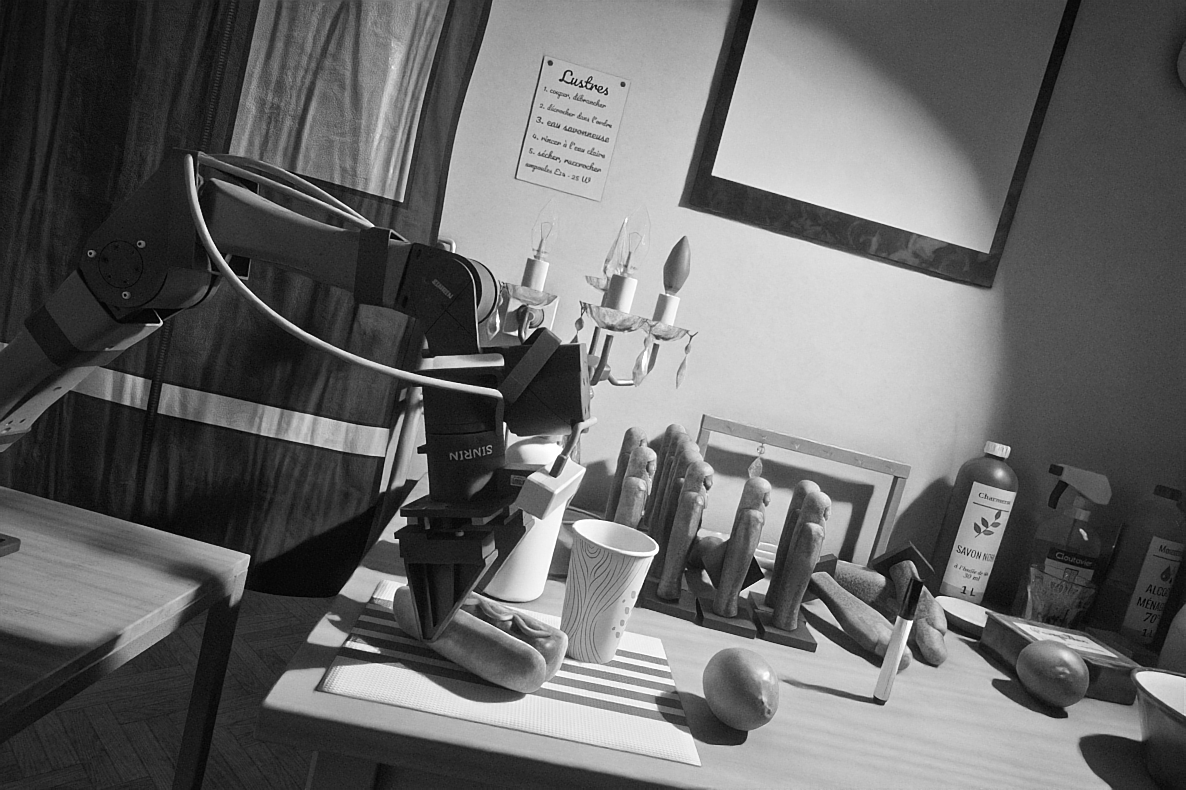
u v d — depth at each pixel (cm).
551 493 53.0
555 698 57.4
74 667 59.1
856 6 108.5
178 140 91.6
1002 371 118.3
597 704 58.1
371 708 50.3
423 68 94.6
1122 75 113.7
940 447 119.1
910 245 113.6
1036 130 112.8
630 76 108.2
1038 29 110.9
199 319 94.6
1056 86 113.1
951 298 116.1
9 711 53.2
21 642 59.2
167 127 91.3
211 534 99.7
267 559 101.5
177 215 55.1
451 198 108.4
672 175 110.4
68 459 96.8
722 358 114.5
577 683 60.6
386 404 101.4
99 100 91.1
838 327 115.3
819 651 81.3
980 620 106.6
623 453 94.1
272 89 92.4
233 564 82.0
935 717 72.2
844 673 77.1
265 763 148.3
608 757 51.8
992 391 118.6
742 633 79.6
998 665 91.9
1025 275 116.5
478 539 53.4
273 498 99.6
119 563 75.7
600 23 106.9
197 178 54.6
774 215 111.4
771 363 115.2
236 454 97.8
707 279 112.8
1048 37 111.2
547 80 107.2
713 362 114.5
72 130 91.8
